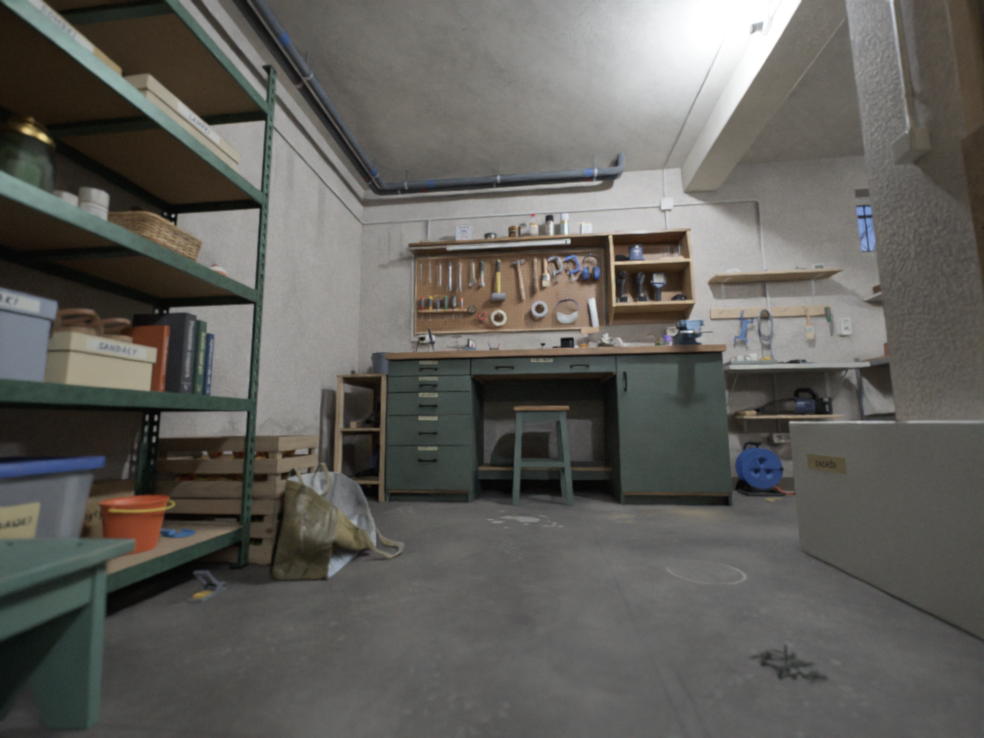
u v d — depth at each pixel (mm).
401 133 2920
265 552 1490
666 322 3202
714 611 1095
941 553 1036
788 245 3183
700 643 938
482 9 2050
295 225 2602
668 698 752
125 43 1376
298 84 2308
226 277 1409
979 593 947
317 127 2855
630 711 719
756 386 3089
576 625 1025
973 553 958
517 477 2550
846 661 863
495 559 1527
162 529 1390
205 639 971
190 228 1818
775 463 2838
